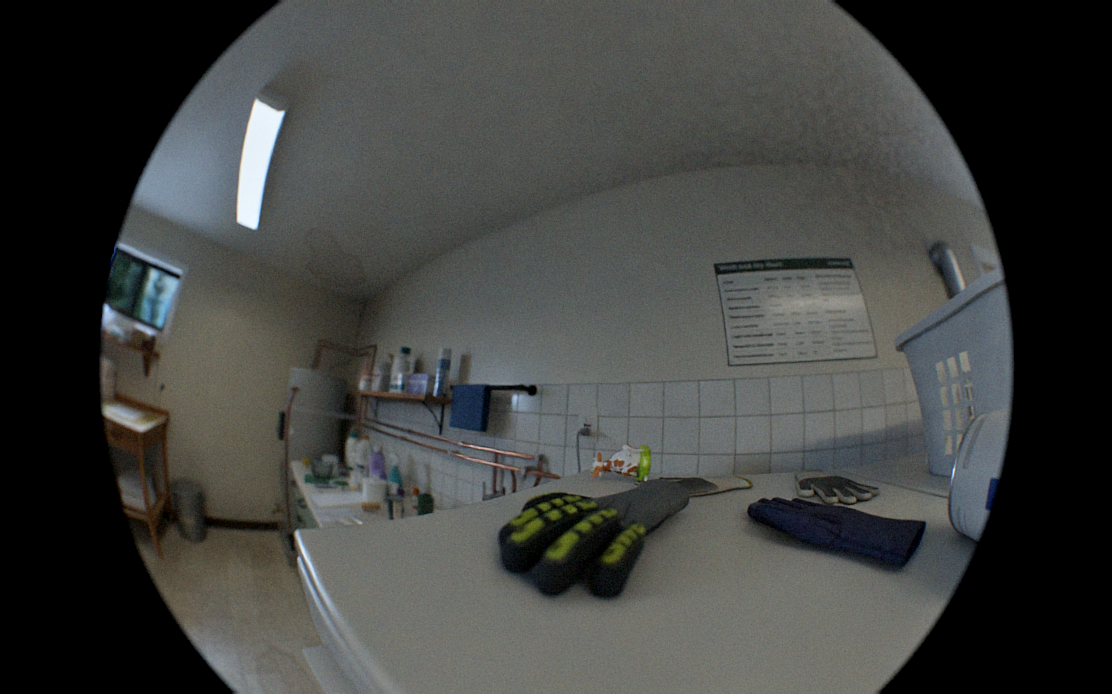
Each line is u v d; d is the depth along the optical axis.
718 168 0.794
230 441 1.022
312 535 0.130
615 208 1.001
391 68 0.396
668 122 0.653
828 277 0.536
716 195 0.785
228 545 0.614
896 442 0.326
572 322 0.981
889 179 0.317
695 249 0.798
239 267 1.089
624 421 0.807
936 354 0.116
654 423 0.759
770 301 0.640
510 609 0.118
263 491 1.220
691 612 0.106
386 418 1.543
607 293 0.935
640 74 0.486
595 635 0.097
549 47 0.420
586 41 0.392
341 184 0.872
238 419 1.128
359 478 1.204
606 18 0.301
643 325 0.843
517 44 0.405
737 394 0.653
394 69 0.405
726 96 0.470
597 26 0.333
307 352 1.803
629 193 0.984
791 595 0.087
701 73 0.419
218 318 0.959
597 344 0.911
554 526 0.182
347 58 0.278
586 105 0.640
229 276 1.009
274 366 1.495
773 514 0.188
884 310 0.405
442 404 1.249
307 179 0.755
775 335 0.619
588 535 0.167
